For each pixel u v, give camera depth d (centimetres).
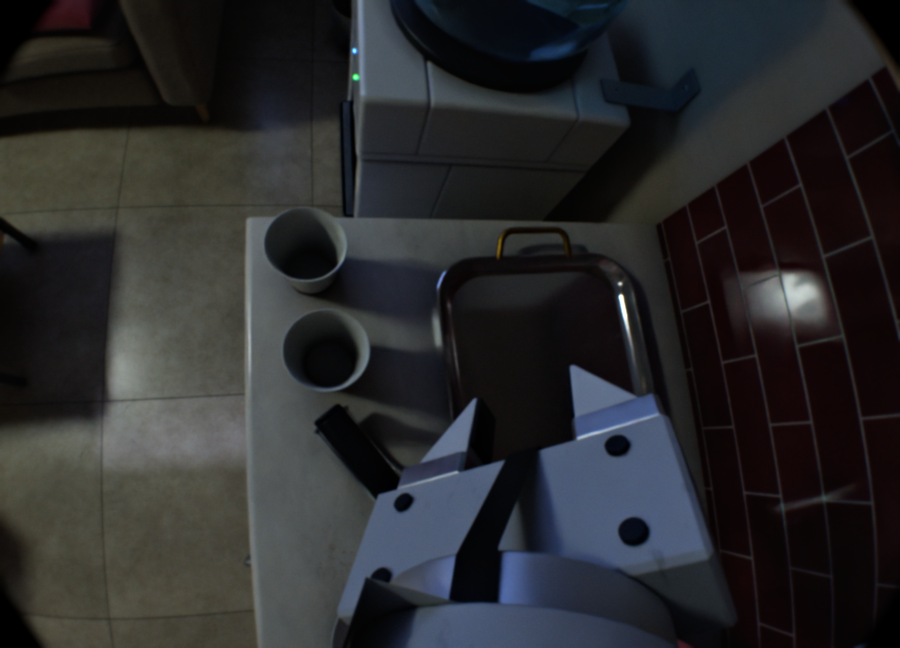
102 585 106.8
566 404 51.5
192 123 141.1
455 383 48.8
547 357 52.3
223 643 110.9
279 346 46.0
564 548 9.6
